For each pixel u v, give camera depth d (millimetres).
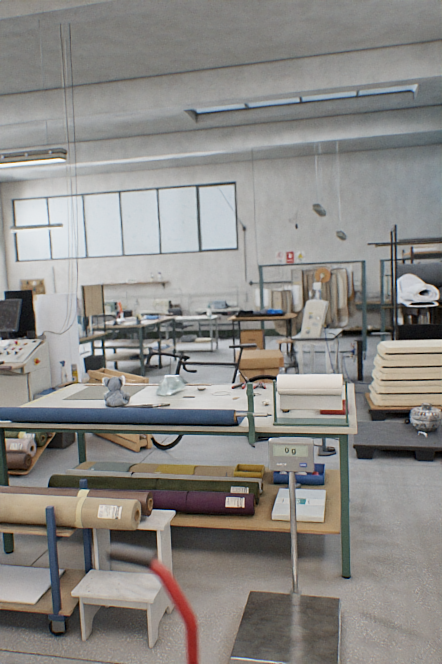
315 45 7457
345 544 3076
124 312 14445
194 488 3576
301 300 10810
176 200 15438
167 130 11441
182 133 11536
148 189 15546
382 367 6287
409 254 8355
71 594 2619
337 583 3053
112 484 3700
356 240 14425
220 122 11014
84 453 4561
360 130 10790
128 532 3777
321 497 3512
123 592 2598
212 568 3266
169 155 11677
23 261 16600
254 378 5635
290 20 6684
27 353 5697
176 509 3428
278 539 3586
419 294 7581
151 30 6791
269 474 4067
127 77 8337
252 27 6829
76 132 11291
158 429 3189
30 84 8454
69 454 5539
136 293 15863
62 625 2683
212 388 4154
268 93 7992
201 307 15499
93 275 16085
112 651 2575
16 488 2899
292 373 9435
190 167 15147
